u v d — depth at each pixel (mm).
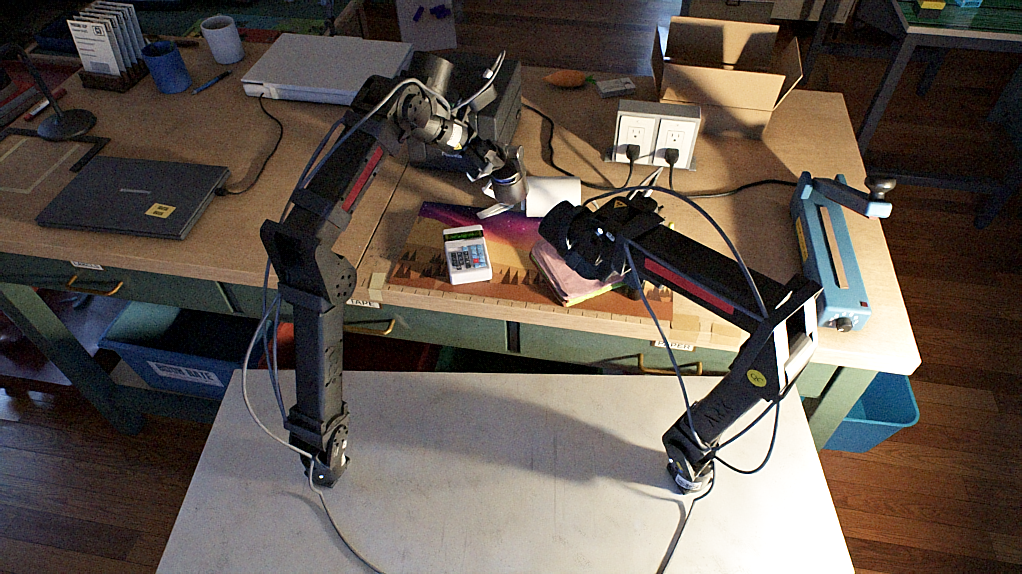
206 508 982
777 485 1001
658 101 1434
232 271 1188
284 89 1548
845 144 1439
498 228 1255
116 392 1833
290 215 768
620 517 969
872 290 1142
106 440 1953
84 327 2086
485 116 1253
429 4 3473
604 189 1331
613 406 1099
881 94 2226
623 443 1052
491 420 1082
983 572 1678
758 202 1306
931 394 2046
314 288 797
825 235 1155
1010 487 1835
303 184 771
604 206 801
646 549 936
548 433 1065
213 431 1071
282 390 1125
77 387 1771
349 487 1003
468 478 1012
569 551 935
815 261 1113
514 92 1383
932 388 2062
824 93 1582
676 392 1118
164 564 926
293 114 1533
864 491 1830
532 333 1218
